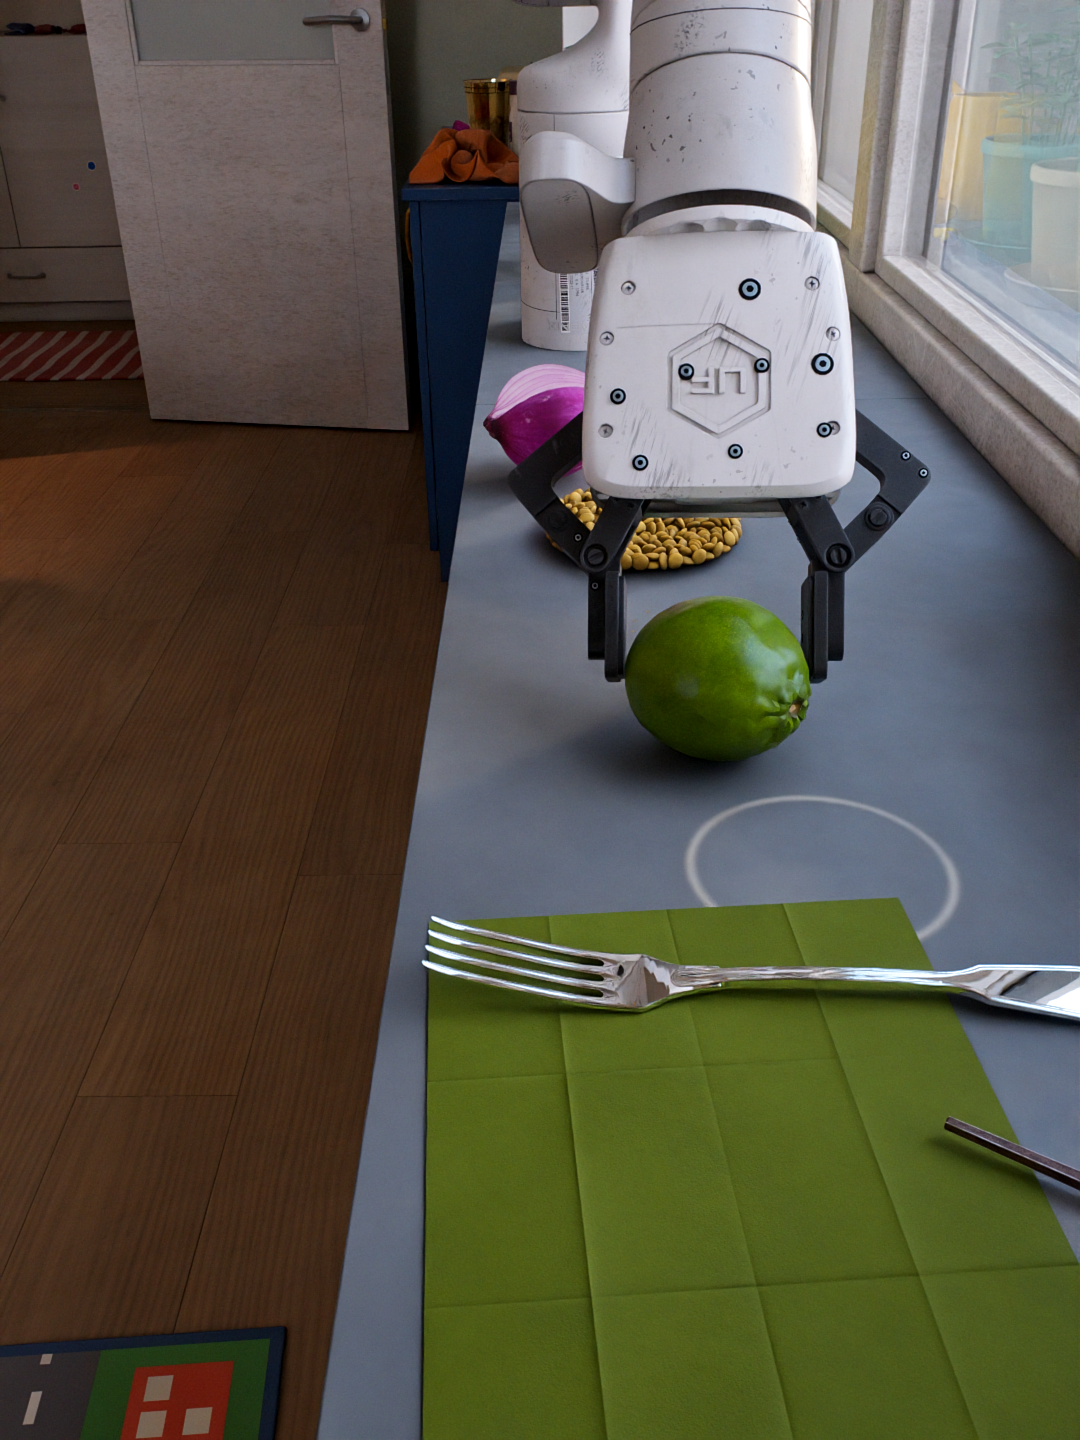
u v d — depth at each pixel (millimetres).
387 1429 271
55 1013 1671
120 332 4857
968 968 383
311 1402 1210
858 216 1124
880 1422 270
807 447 474
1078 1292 296
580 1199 320
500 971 380
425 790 483
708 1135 337
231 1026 1645
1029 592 627
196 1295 1310
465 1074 357
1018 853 443
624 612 498
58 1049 1615
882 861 440
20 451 3672
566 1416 272
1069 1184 318
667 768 494
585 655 576
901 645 580
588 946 403
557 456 505
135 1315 1292
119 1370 1233
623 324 483
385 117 3349
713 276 479
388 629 2636
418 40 3459
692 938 406
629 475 480
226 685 2439
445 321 2560
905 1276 300
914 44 1019
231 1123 1506
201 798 2104
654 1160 330
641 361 481
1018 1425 269
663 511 526
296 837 2004
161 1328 1279
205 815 2061
